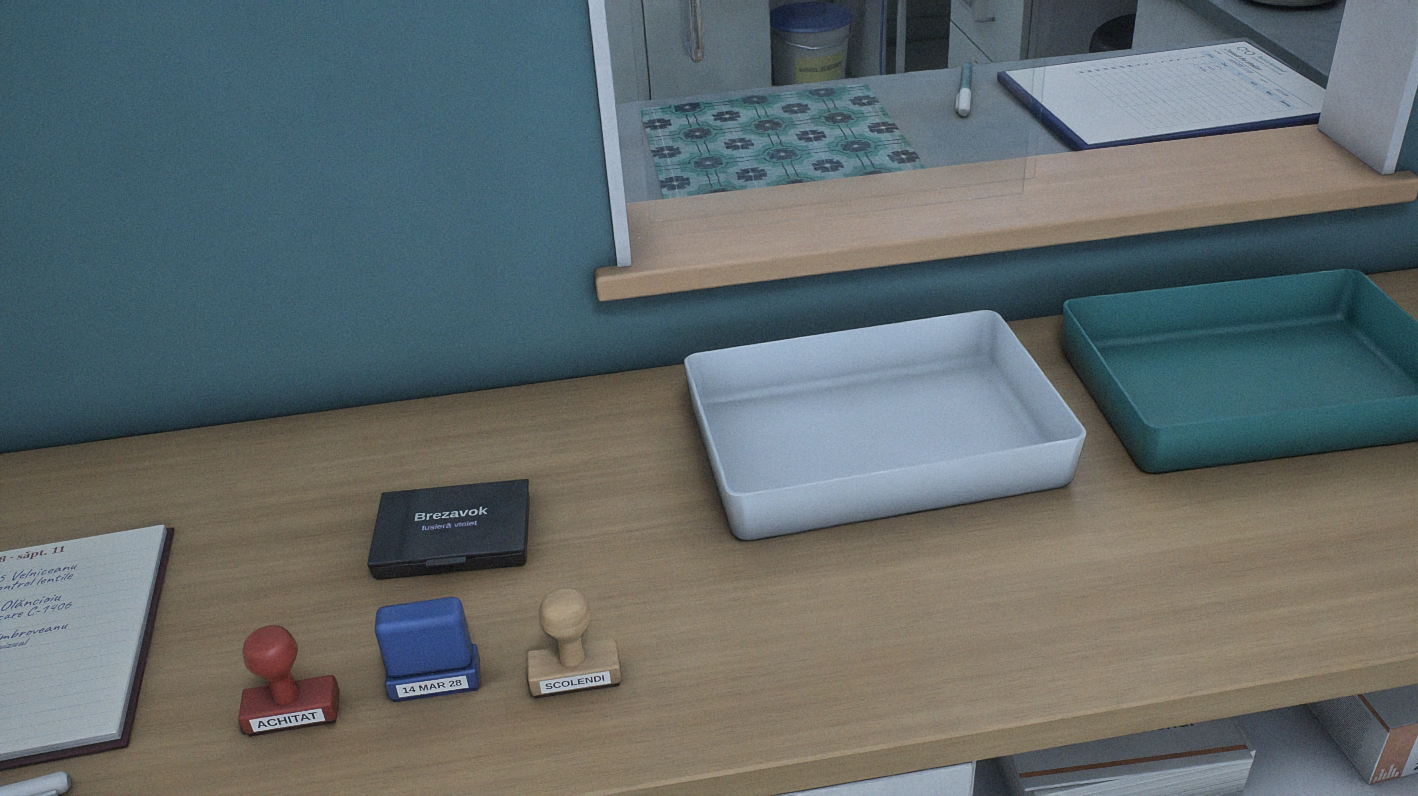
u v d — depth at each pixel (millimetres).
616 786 740
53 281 976
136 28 880
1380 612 821
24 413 1037
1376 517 897
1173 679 784
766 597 863
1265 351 1072
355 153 958
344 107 936
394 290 1028
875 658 812
